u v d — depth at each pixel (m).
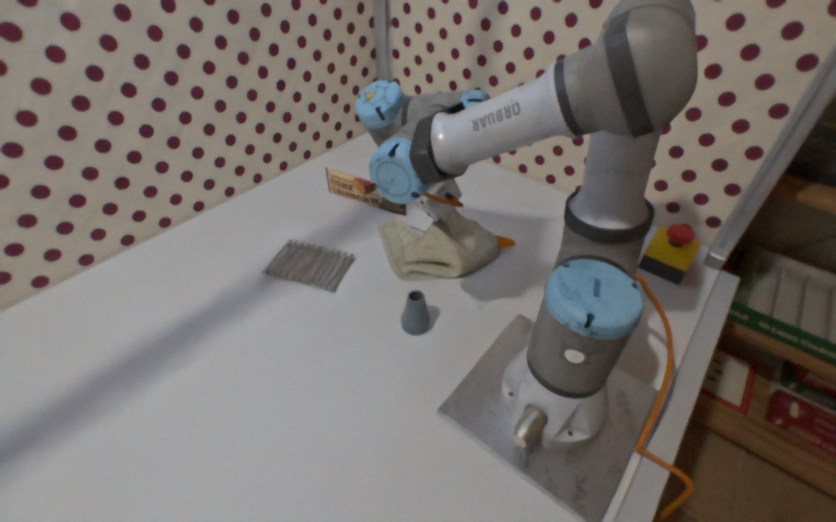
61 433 0.521
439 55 0.957
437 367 0.595
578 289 0.411
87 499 0.466
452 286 0.713
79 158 0.657
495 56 0.873
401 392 0.566
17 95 0.572
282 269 0.723
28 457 0.499
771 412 1.180
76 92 0.620
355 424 0.533
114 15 0.616
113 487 0.476
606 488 0.470
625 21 0.295
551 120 0.336
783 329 0.963
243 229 0.821
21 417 0.535
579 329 0.394
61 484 0.477
